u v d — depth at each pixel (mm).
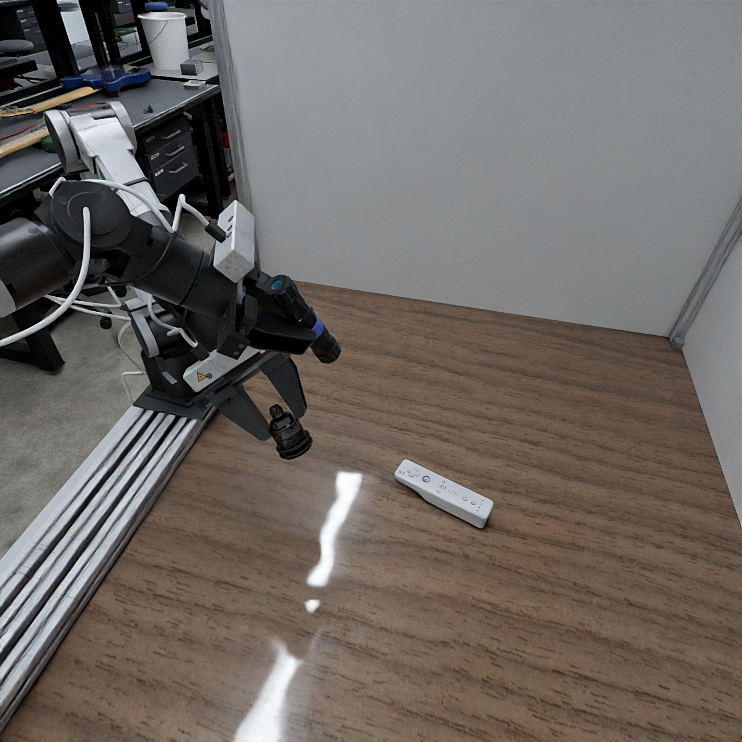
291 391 647
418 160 972
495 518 748
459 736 549
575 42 799
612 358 1029
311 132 987
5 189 1789
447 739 547
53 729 547
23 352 2171
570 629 634
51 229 403
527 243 1026
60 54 2759
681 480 807
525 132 897
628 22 769
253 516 743
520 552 709
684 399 944
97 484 744
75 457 1901
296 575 678
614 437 871
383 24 845
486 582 676
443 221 1038
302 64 913
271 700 570
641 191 914
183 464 810
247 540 714
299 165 1035
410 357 1018
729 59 769
